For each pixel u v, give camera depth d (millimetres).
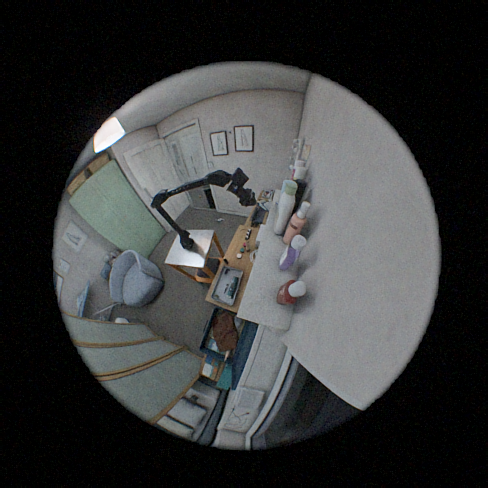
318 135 212
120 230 1066
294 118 569
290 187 226
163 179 1445
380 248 58
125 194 948
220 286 715
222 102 506
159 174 1308
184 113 595
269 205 1332
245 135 921
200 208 2636
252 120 721
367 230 78
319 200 236
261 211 1326
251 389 287
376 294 53
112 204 784
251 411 202
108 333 376
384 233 53
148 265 1299
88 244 638
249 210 2192
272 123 707
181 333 1173
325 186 201
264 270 307
